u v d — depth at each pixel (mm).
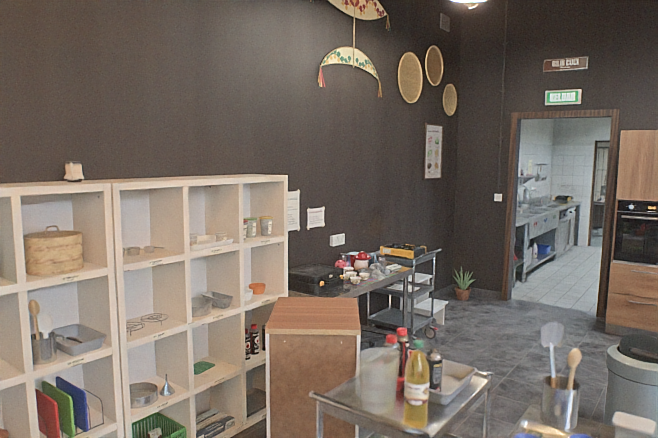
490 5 5938
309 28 3904
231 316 3168
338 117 4302
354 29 4305
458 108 6294
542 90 5688
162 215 2827
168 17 2900
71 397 2424
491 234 6211
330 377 2692
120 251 2430
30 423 2147
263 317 3573
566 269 7930
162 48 2888
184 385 2863
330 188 4296
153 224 2888
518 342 4790
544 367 4217
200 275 3240
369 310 4978
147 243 2908
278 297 3222
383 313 5029
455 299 6230
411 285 4906
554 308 5875
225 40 3252
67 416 2320
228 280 3151
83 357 2320
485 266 6296
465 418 3388
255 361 3263
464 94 6240
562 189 10169
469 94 6202
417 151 5507
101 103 2626
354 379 2063
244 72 3408
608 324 5027
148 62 2824
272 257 3462
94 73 2581
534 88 5738
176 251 2781
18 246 2056
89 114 2580
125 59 2711
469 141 6262
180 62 2994
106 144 2668
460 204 6414
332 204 4338
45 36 2371
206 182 2816
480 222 6280
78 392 2372
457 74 6188
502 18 5871
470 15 6094
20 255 2065
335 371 2687
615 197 5351
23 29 2290
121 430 2509
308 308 2998
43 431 2345
